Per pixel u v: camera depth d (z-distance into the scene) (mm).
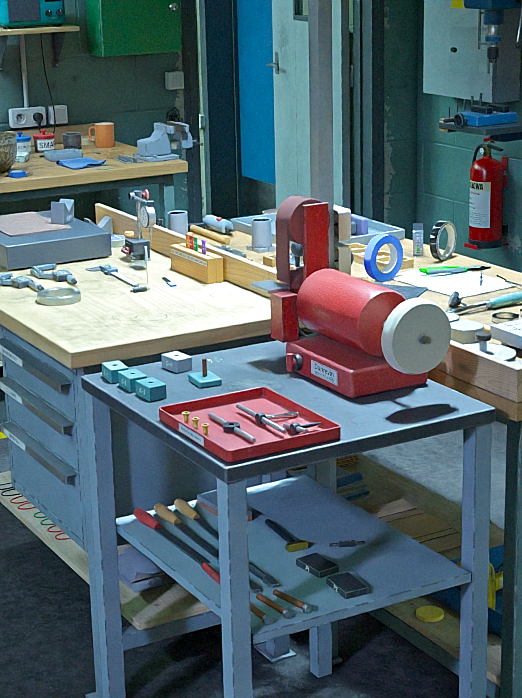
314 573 2945
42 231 4027
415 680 3574
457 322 3325
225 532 2639
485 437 2879
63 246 3948
